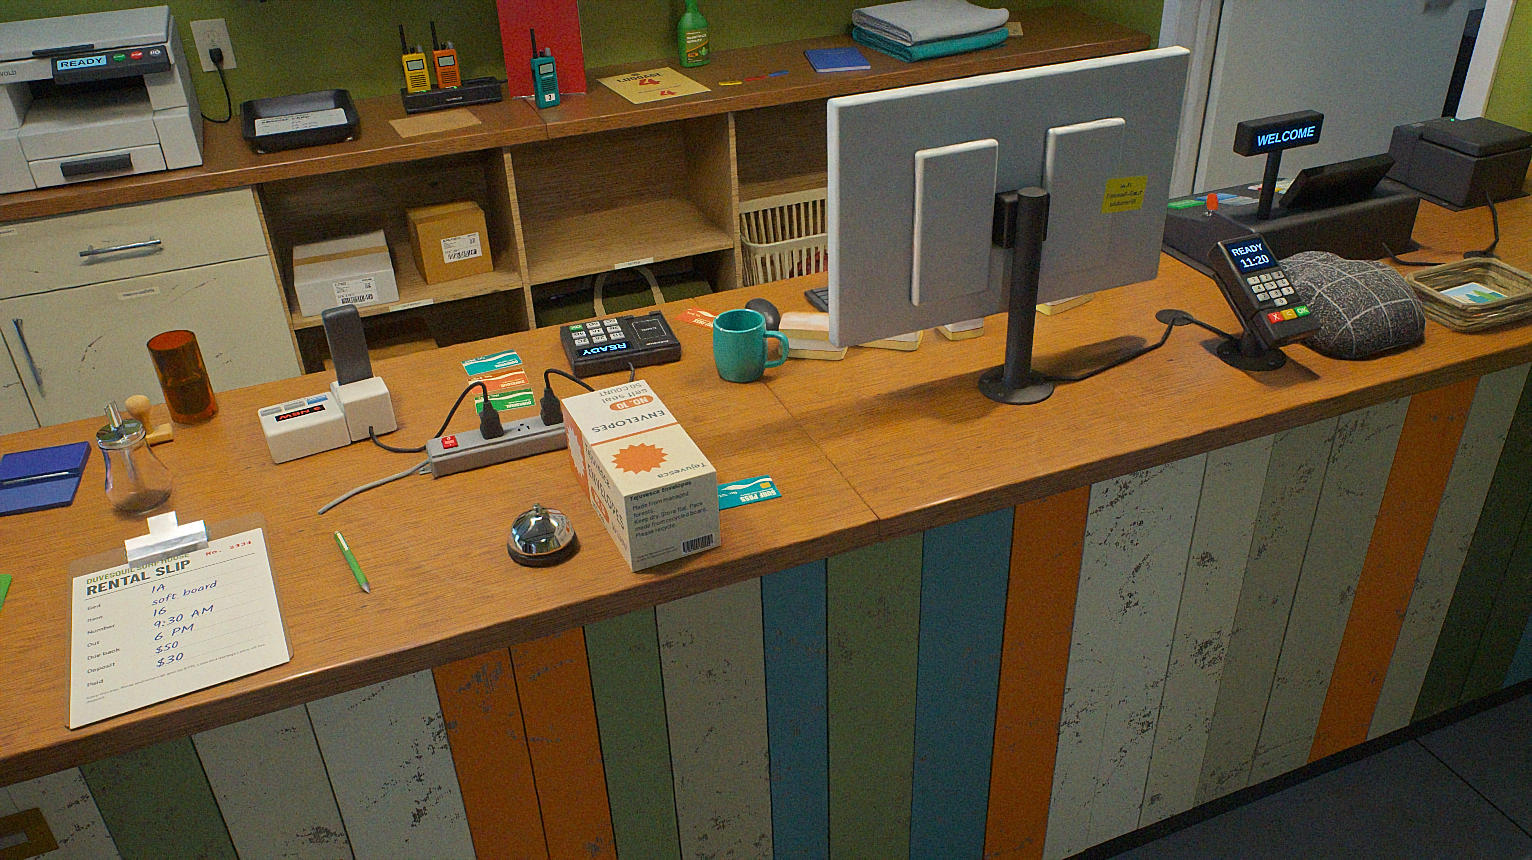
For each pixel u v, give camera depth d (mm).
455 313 3575
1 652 1336
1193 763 2093
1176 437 1632
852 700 1679
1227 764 2139
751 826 1729
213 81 3058
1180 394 1729
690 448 1443
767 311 1934
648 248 3340
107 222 2708
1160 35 3443
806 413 1720
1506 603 2234
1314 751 2232
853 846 1840
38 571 1461
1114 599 1791
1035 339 1890
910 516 1512
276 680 1281
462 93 3087
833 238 1587
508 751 1485
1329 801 2243
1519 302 1865
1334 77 3672
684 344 1917
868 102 1502
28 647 1341
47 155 2630
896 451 1625
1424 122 2396
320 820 1427
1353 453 1841
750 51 3492
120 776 1294
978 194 1606
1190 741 2056
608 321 1919
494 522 1516
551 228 3493
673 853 1695
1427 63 3807
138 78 2899
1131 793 2066
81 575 1446
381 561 1455
